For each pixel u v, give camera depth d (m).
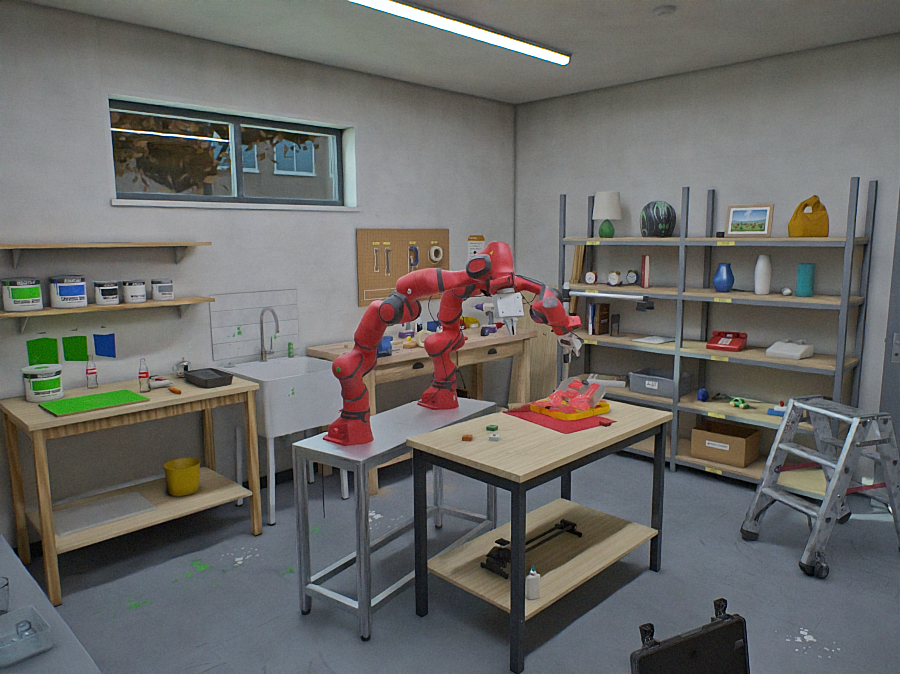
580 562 2.890
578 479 4.468
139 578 3.209
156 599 3.022
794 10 3.370
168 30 3.624
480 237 5.598
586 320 5.320
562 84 4.991
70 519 3.260
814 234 3.969
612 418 3.053
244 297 4.117
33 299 3.166
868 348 4.043
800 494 4.004
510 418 3.065
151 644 2.688
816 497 3.941
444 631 2.762
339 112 4.482
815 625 2.786
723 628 2.066
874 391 4.046
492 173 5.626
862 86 3.915
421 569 2.832
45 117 3.275
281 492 4.277
